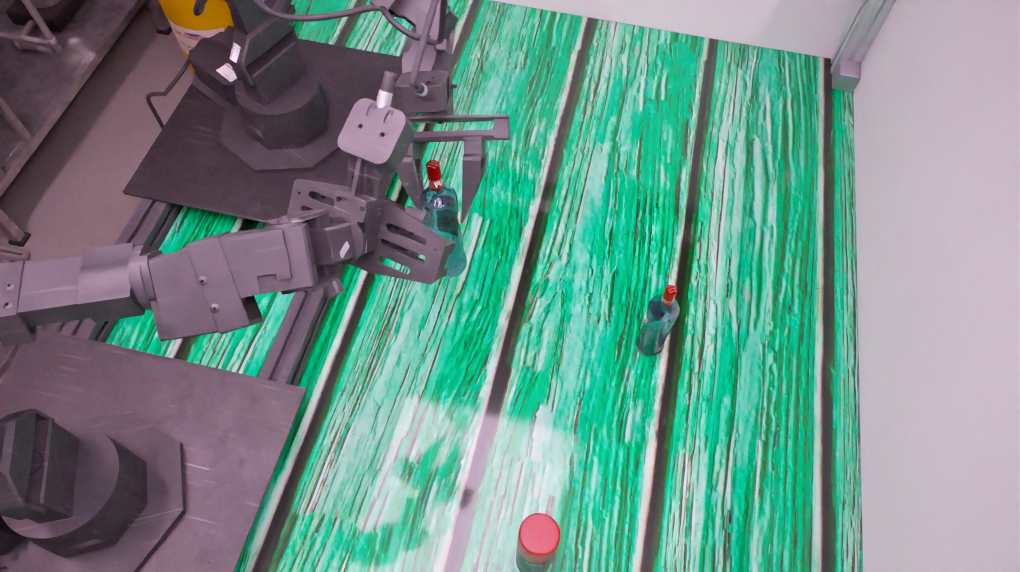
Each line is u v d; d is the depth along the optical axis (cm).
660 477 93.0
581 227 112.7
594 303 105.8
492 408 97.2
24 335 49.5
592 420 96.7
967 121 85.0
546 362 100.8
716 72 130.9
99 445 80.2
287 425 90.4
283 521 89.0
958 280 79.5
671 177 118.2
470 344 101.9
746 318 105.2
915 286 89.5
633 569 87.2
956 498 71.3
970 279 77.1
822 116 126.0
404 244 61.4
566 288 107.0
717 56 133.0
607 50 133.1
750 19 130.3
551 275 108.1
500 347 101.8
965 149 84.1
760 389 99.6
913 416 83.3
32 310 48.6
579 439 95.3
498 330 103.2
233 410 91.3
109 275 49.7
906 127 102.4
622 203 115.3
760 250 111.3
